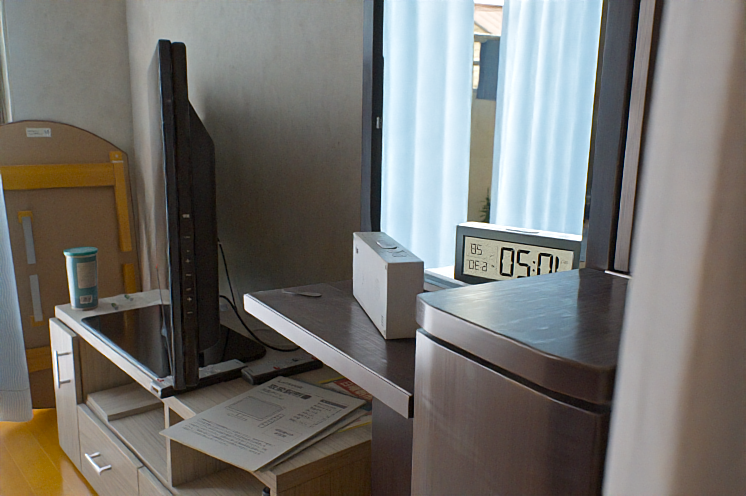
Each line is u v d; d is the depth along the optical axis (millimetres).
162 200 1197
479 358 451
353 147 1388
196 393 1272
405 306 650
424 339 497
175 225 1076
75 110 2160
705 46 107
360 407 1214
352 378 605
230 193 1818
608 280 558
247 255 1787
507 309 469
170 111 1039
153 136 1533
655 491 117
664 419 115
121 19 2205
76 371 1699
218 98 1805
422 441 511
